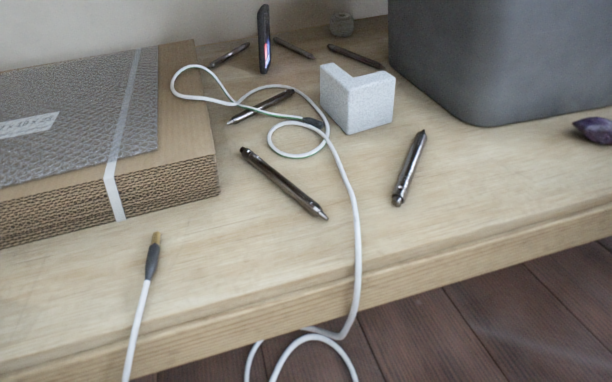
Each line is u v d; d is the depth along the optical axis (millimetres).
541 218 303
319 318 284
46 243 321
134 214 338
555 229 307
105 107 436
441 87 445
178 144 351
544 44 363
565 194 313
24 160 352
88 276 287
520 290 400
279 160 393
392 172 359
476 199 318
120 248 308
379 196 332
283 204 335
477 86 390
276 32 840
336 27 710
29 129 406
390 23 544
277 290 267
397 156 380
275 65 624
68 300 270
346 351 363
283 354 363
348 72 571
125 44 777
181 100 434
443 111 447
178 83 478
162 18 773
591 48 375
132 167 326
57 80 530
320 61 621
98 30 754
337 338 329
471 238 293
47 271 295
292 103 501
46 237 325
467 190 328
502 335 362
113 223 334
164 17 773
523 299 391
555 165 345
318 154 395
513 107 395
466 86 400
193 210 339
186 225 324
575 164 344
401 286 291
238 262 285
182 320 258
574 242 321
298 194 331
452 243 290
